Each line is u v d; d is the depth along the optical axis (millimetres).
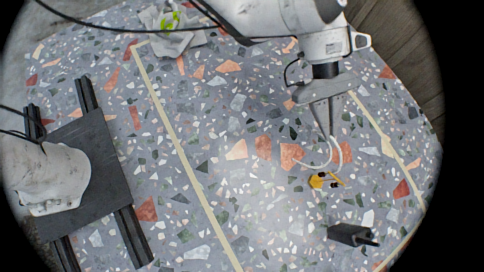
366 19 823
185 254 472
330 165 553
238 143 575
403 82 796
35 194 374
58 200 434
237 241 484
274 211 510
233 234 490
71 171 437
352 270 451
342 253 468
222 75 657
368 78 660
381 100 629
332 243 479
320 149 570
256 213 509
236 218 504
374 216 499
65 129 539
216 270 459
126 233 453
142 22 685
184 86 642
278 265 463
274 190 529
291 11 245
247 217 505
